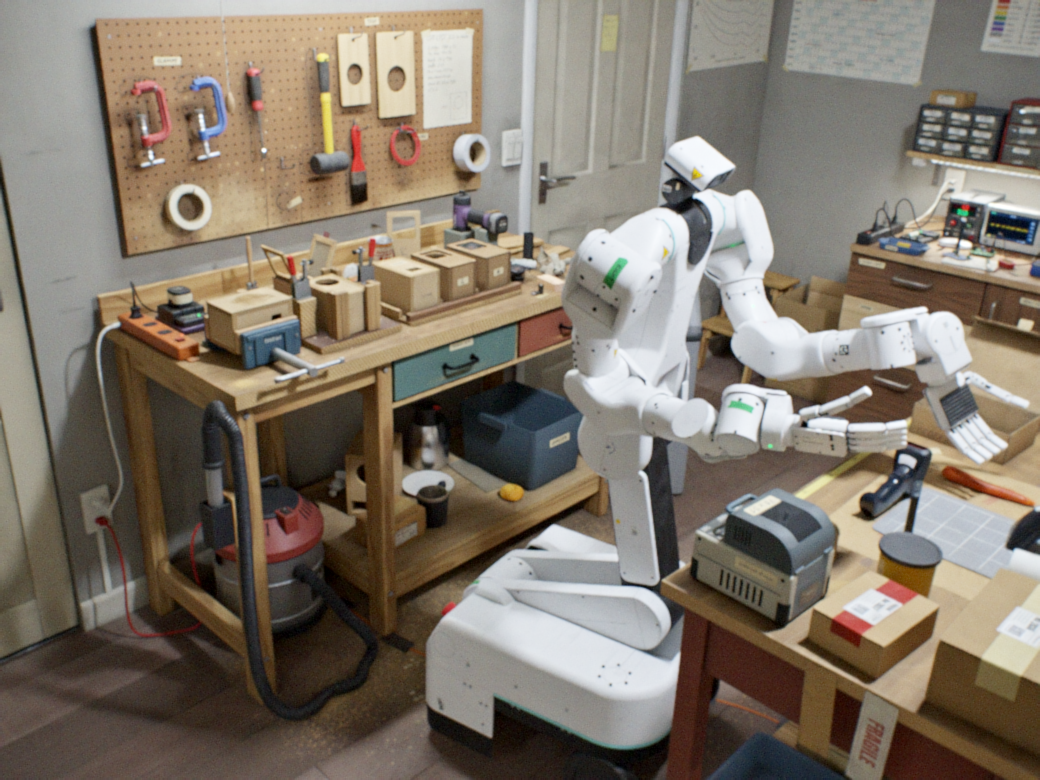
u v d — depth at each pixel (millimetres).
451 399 3654
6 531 2626
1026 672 1302
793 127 4493
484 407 3437
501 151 3458
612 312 1833
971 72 3925
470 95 3245
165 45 2487
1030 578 1498
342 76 2860
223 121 2601
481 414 3258
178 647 2789
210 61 2582
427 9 3054
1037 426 2118
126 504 2823
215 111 2632
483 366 2794
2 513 2603
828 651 1492
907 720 1391
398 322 2650
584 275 1794
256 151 2752
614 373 1964
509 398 3526
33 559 2695
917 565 1558
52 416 2592
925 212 4190
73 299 2538
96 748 2444
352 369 2416
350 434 3349
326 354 2433
